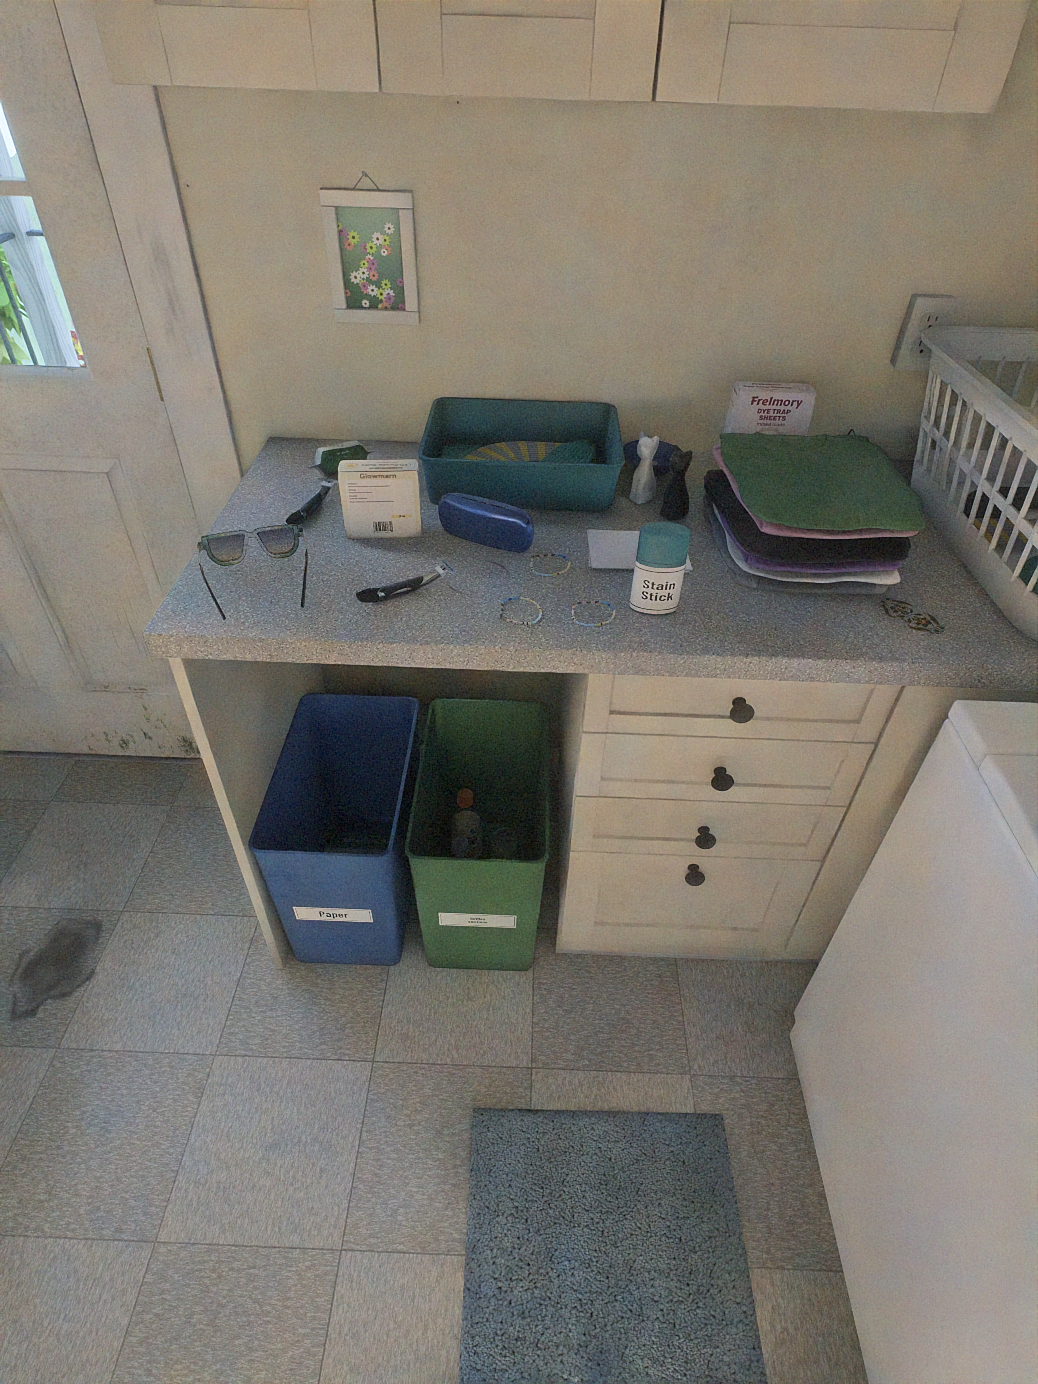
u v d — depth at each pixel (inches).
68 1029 61.19
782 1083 59.44
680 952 66.63
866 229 49.05
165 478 61.59
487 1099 58.06
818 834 51.96
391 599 43.47
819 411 56.60
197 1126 56.20
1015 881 33.10
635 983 65.20
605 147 46.69
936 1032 38.83
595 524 50.24
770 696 44.62
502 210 48.97
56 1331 47.47
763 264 50.51
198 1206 52.51
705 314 52.57
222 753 50.28
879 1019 44.95
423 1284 49.64
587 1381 46.17
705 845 51.02
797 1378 46.67
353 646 40.74
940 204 48.07
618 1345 47.44
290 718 64.53
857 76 34.25
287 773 63.17
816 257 50.15
